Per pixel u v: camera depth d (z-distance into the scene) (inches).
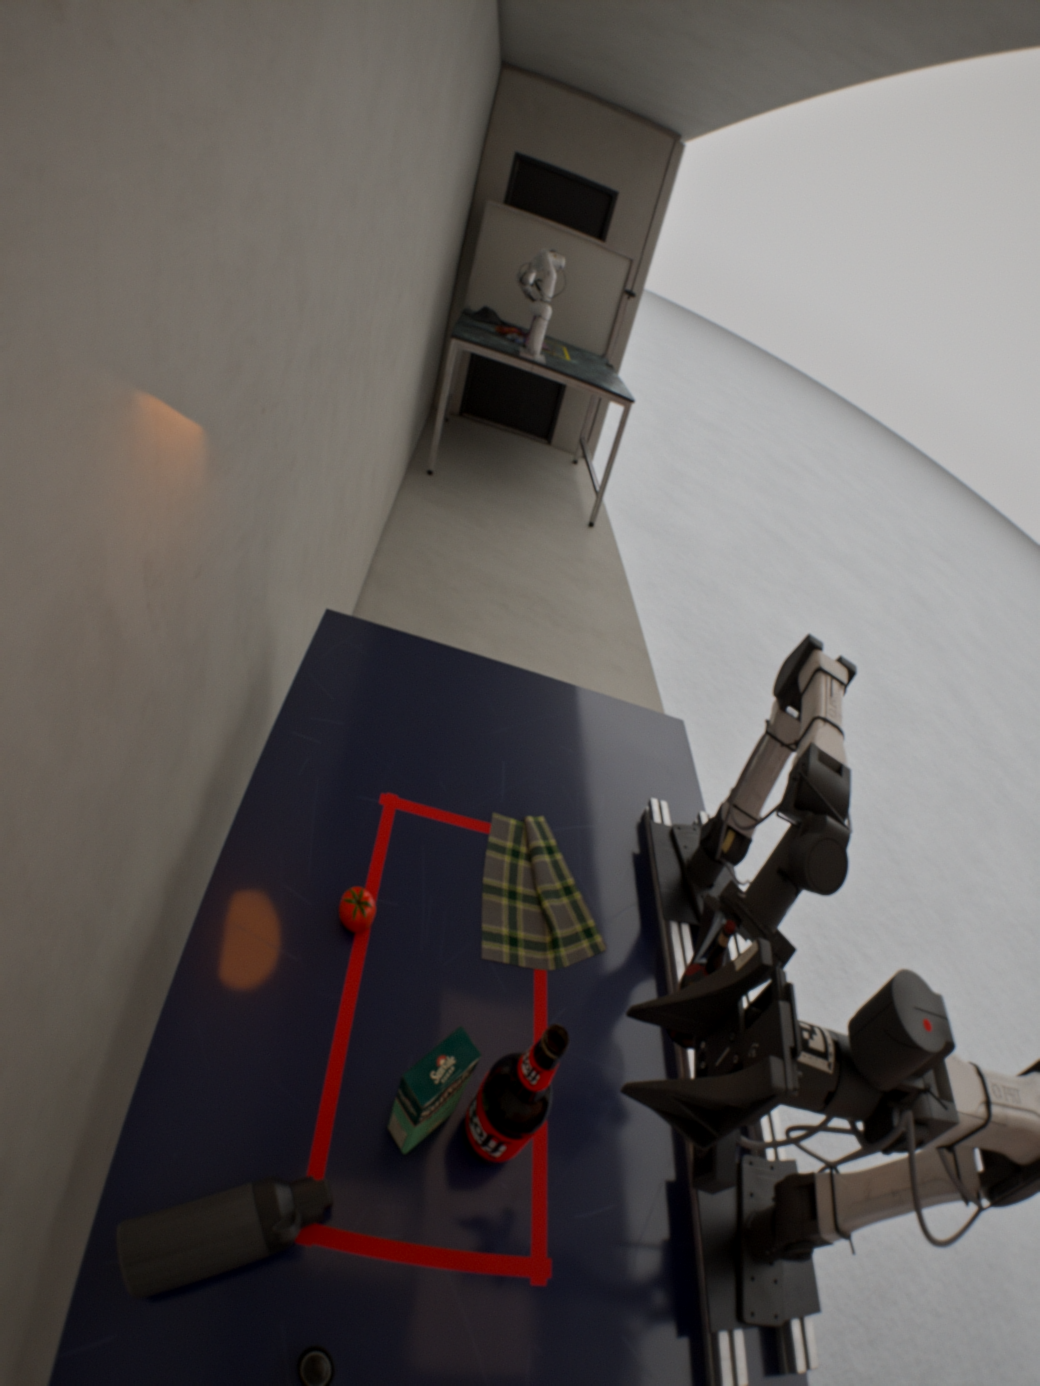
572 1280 23.11
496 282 174.40
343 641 50.30
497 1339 20.56
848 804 24.26
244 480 36.51
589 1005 34.08
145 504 23.67
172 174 17.91
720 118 120.03
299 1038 27.63
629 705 56.78
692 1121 14.83
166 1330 16.67
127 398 19.93
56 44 9.66
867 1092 13.71
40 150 10.86
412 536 133.68
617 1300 22.79
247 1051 26.20
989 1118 13.49
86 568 19.74
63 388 15.62
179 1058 24.63
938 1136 13.68
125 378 19.37
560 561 147.59
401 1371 18.69
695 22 75.83
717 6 67.05
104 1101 25.54
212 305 25.17
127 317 18.25
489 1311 21.36
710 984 15.79
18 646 16.07
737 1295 22.30
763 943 15.09
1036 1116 13.75
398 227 66.37
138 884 29.22
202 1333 17.16
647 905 40.71
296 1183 21.38
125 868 27.30
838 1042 14.43
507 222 163.61
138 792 28.08
